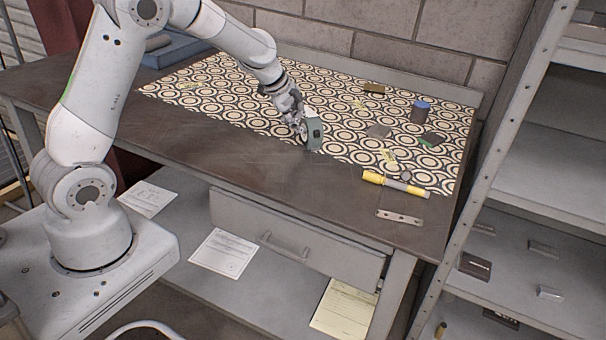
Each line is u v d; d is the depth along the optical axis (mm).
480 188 936
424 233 778
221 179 868
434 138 1069
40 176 590
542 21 782
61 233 626
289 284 1461
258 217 922
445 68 1284
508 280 1171
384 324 939
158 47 1434
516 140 1134
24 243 717
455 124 1179
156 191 1815
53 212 628
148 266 725
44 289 644
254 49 741
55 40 1513
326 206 817
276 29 1477
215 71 1334
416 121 1147
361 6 1300
